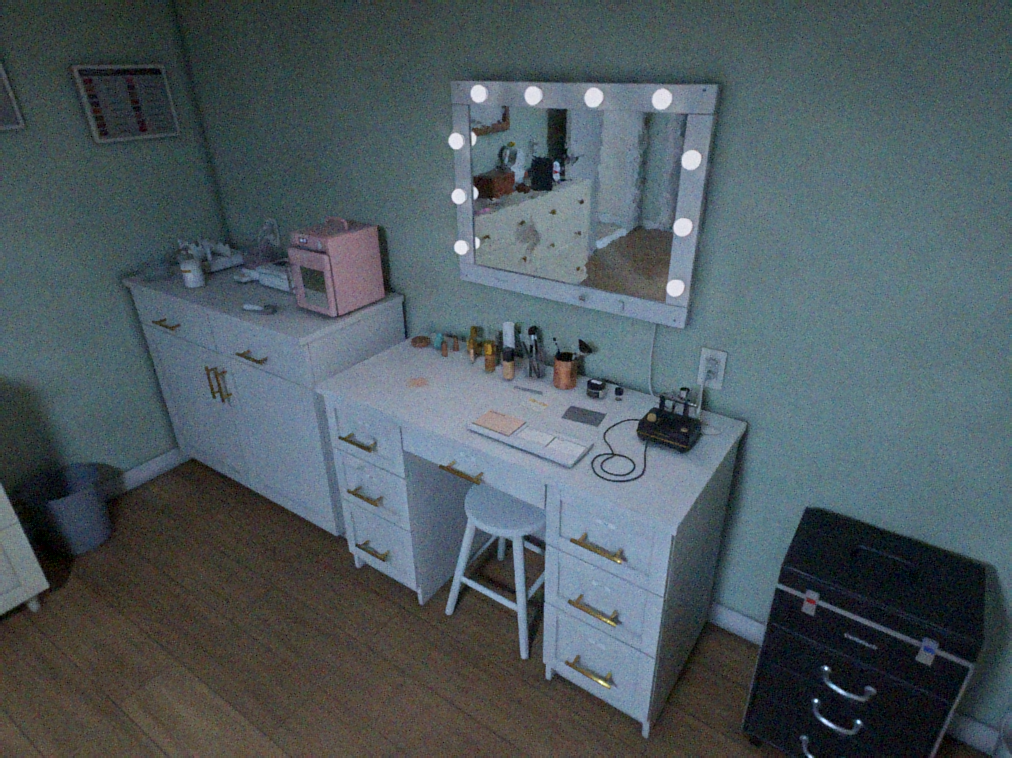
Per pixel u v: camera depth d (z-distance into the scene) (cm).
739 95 145.5
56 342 241.3
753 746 174.7
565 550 162.9
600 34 157.9
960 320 138.4
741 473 183.2
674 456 160.5
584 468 156.4
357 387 195.4
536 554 239.5
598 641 170.6
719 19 142.1
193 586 228.5
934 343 142.8
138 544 248.4
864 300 147.3
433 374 202.6
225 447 265.7
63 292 238.9
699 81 149.2
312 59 215.7
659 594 149.9
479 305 215.8
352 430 199.2
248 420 244.8
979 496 150.1
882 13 126.2
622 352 190.2
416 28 187.6
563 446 162.7
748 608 200.8
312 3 206.4
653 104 150.5
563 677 193.4
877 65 129.6
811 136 140.6
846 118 135.8
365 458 199.8
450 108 191.5
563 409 182.0
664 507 142.9
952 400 145.3
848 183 140.1
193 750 176.1
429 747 175.1
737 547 194.0
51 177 227.1
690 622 187.1
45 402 243.6
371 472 201.0
